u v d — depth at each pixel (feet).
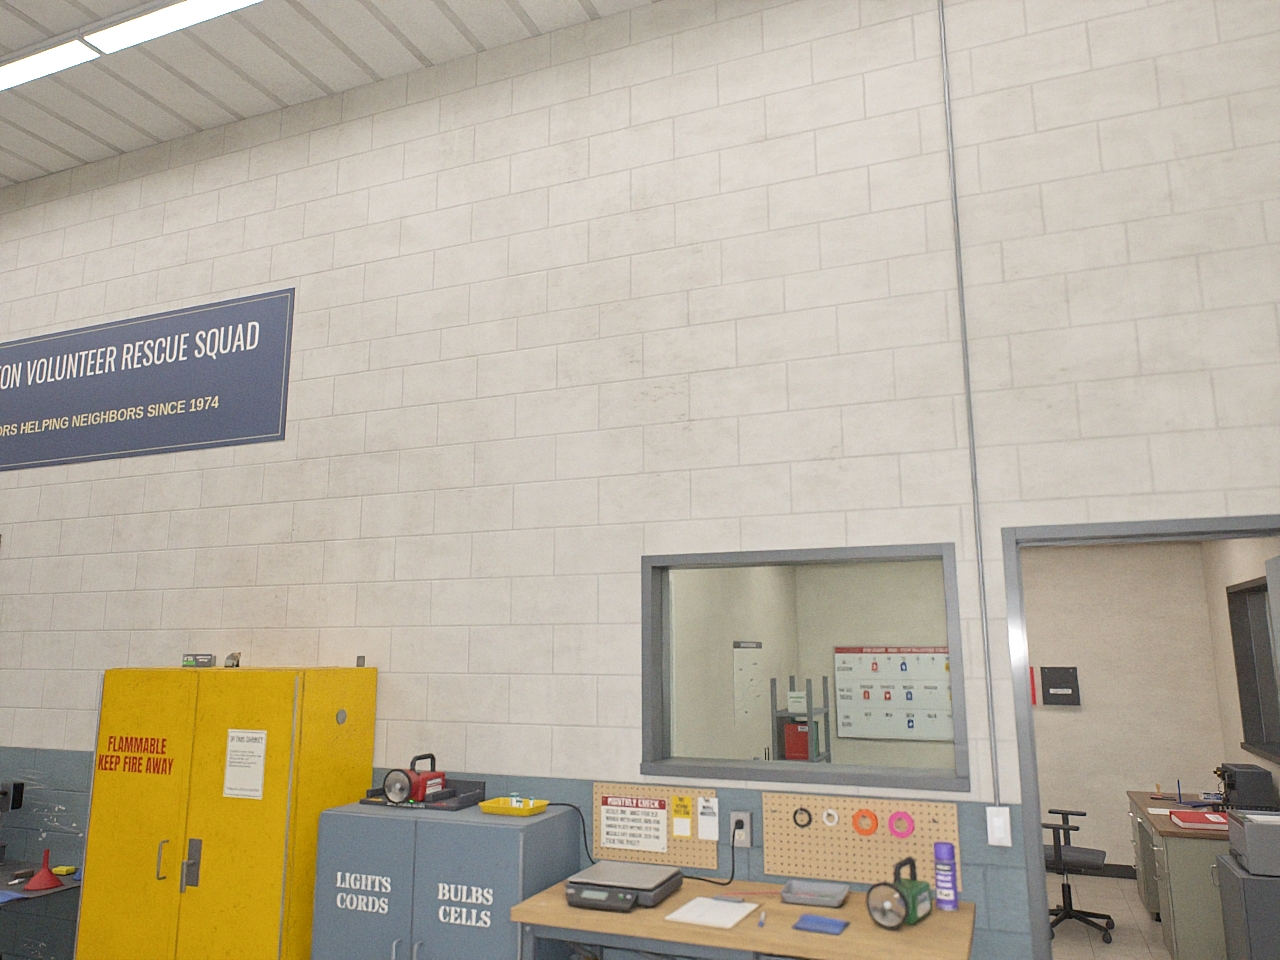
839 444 11.315
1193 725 22.674
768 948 8.643
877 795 10.467
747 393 11.887
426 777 11.798
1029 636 24.409
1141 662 23.325
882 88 11.886
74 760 15.342
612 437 12.525
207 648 14.646
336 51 14.544
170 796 12.286
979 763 10.121
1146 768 22.898
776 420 11.676
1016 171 11.054
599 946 11.111
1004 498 10.484
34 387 17.344
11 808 15.084
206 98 15.777
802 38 12.446
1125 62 10.785
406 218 14.575
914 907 9.086
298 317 15.100
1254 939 13.886
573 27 13.952
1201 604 23.040
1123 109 10.704
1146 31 10.753
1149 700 23.119
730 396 11.969
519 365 13.296
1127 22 10.853
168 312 16.286
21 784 15.258
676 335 12.416
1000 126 11.219
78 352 17.031
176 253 16.487
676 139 12.932
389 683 13.227
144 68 14.960
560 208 13.485
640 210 12.960
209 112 16.189
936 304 11.151
